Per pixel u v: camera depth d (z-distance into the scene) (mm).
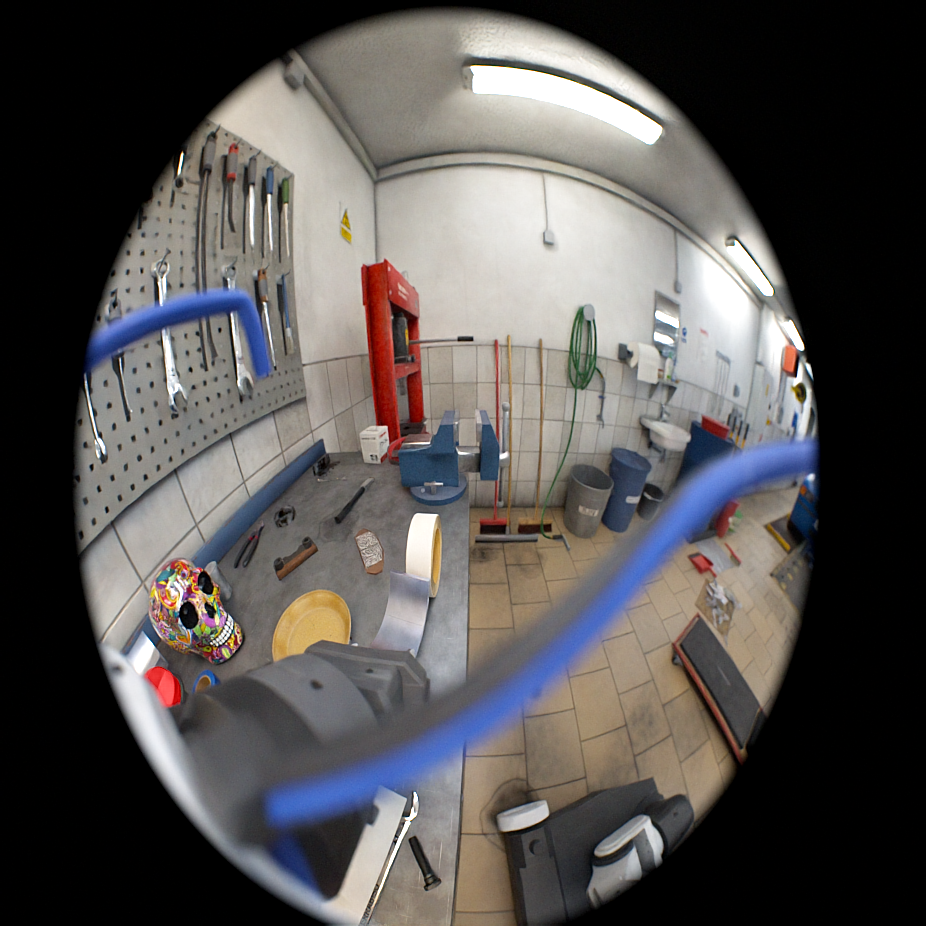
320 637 275
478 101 479
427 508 556
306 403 804
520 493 1998
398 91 394
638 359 1170
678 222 702
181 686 90
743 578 716
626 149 442
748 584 645
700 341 1091
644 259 999
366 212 1042
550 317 1387
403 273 1102
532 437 1779
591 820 251
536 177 934
